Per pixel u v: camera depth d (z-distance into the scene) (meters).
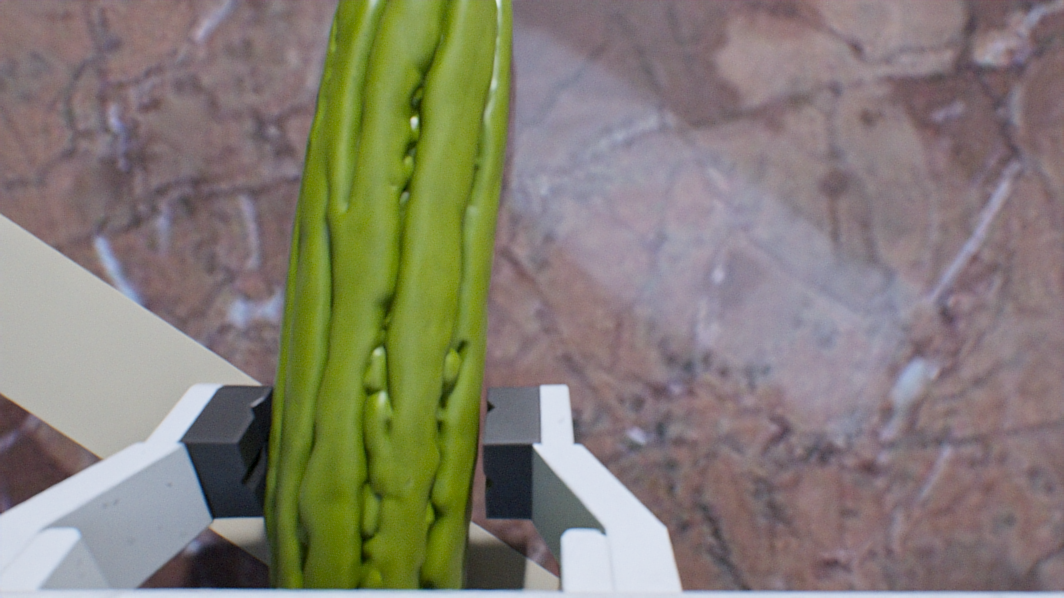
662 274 0.123
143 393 0.125
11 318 0.124
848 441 0.125
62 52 0.122
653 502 0.126
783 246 0.123
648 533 0.074
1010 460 0.125
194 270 0.124
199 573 0.127
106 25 0.121
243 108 0.122
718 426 0.125
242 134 0.122
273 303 0.124
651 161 0.122
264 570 0.127
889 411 0.125
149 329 0.124
